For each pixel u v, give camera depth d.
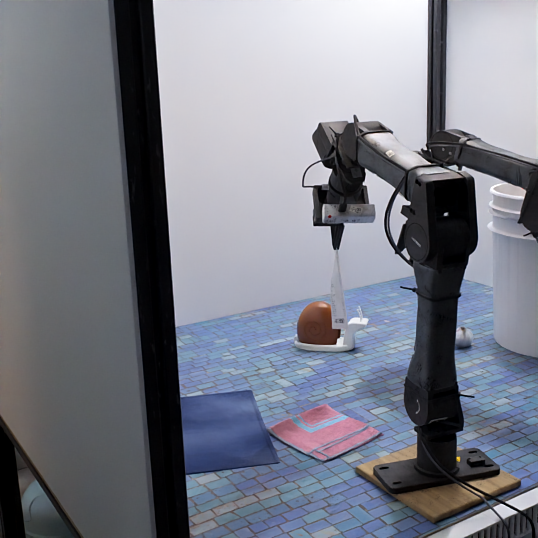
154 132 0.756
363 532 1.084
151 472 0.825
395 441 1.346
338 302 1.495
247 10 1.950
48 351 1.105
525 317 1.698
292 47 2.038
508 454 1.285
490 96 2.155
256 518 1.129
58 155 0.915
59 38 0.844
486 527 1.092
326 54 2.098
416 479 1.178
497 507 1.138
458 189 1.112
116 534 0.953
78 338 0.963
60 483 1.169
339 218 1.326
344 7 2.101
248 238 2.074
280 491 1.199
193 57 1.896
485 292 2.208
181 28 1.866
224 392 1.578
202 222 1.992
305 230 2.168
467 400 1.499
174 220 1.949
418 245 1.103
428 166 1.128
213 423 1.440
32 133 0.998
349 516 1.125
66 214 0.924
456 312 1.144
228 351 1.817
